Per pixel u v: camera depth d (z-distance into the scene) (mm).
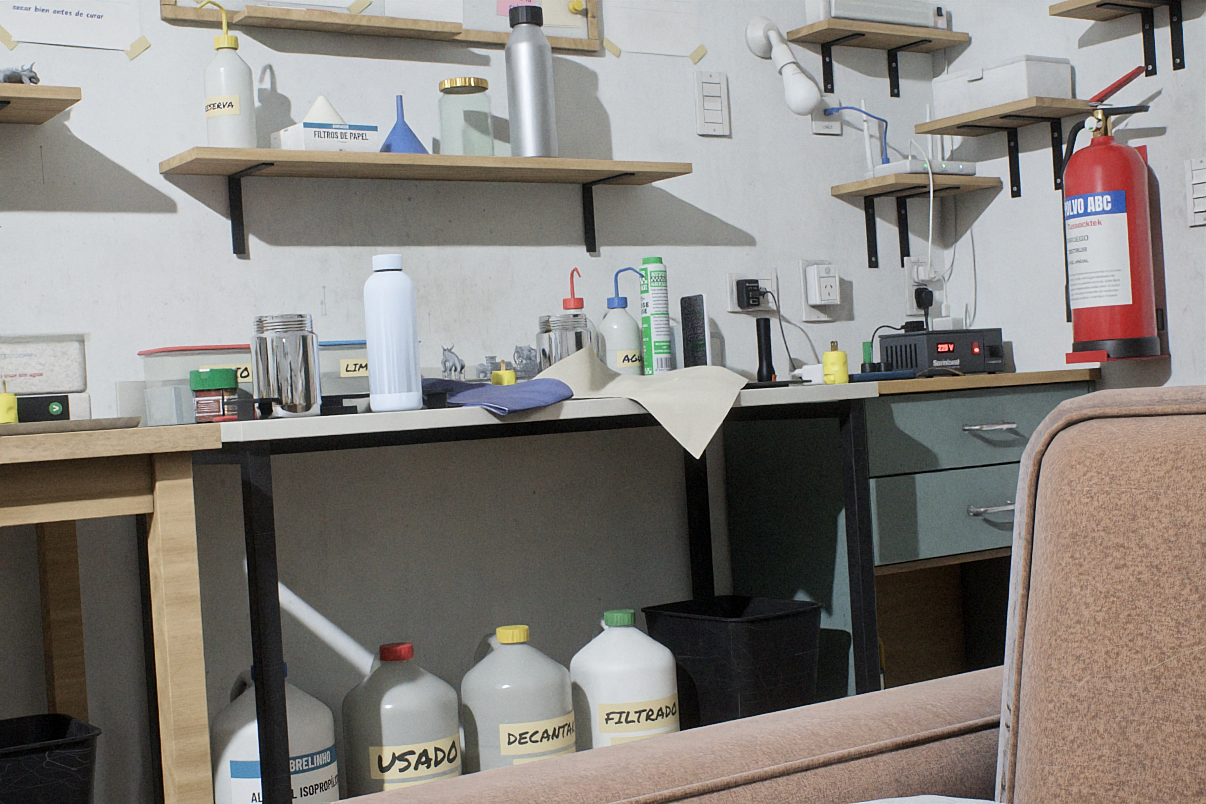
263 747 2120
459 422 2256
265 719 2111
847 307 3322
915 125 3291
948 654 3418
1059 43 3198
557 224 2946
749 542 3069
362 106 2741
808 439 2918
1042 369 3278
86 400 2152
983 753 1027
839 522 2863
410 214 2784
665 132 3084
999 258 3354
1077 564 946
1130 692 898
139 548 2478
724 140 3161
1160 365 3048
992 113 3125
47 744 1952
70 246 2468
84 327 2476
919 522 2888
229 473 2595
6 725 2122
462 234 2839
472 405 2284
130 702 2497
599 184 2999
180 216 2563
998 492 2999
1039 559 983
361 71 2742
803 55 3278
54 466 1894
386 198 2761
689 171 2907
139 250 2526
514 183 2899
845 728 997
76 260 2472
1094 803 905
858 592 2686
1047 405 3078
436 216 2812
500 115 2888
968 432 2961
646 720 2606
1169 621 886
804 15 3283
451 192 2829
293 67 2675
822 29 3169
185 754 1956
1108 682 911
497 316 2872
